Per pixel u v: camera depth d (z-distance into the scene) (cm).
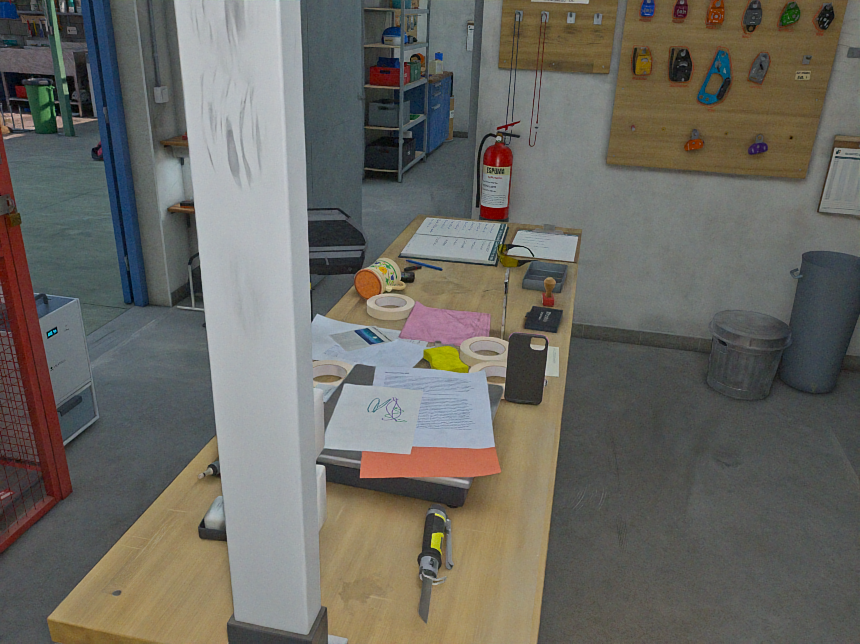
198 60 58.9
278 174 61.2
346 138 467.0
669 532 248.2
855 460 292.9
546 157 360.1
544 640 203.9
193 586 97.4
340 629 91.6
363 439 118.9
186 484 117.6
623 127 343.2
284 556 78.0
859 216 339.8
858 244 344.6
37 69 999.6
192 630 90.6
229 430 72.9
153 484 262.3
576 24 332.4
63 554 228.1
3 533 235.9
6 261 214.6
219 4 56.8
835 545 245.1
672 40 324.6
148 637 89.4
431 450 116.8
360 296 195.2
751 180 343.9
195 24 57.8
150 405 312.4
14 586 215.2
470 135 372.8
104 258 482.2
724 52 315.7
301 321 68.4
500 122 358.3
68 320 272.6
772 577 230.1
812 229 346.5
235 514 77.1
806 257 341.5
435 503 115.4
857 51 314.2
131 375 336.3
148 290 411.0
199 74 59.3
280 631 82.2
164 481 264.1
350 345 166.4
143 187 386.4
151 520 109.3
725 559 236.9
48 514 245.2
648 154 345.5
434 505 110.8
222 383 70.9
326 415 125.7
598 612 214.1
